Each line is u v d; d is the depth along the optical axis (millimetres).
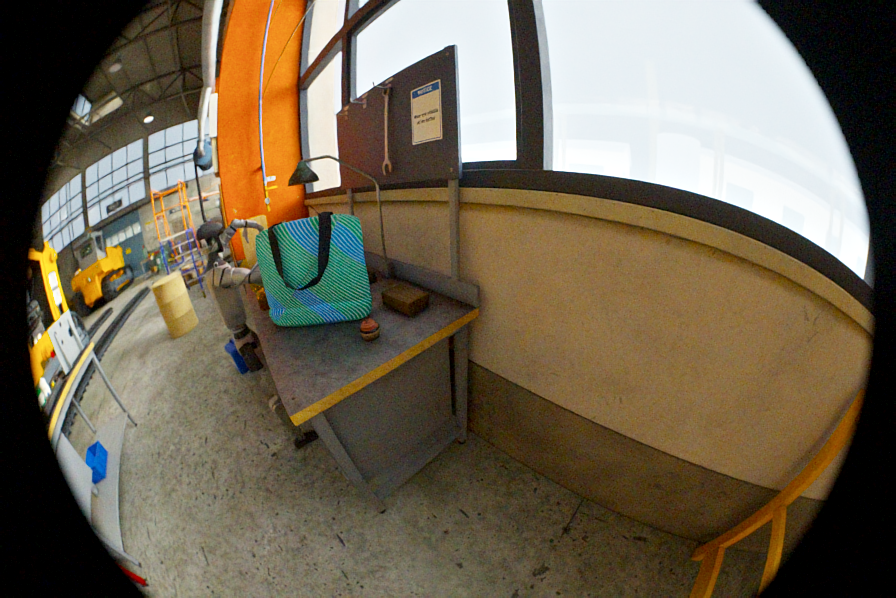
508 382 1006
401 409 864
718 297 384
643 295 537
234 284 762
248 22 755
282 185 1770
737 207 283
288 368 608
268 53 1100
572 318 713
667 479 567
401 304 867
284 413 1080
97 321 2006
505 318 901
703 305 420
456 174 720
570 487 948
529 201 644
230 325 857
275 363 623
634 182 450
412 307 858
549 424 920
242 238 1358
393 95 756
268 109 1388
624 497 729
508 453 1193
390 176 936
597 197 532
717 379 414
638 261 522
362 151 1011
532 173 624
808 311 163
